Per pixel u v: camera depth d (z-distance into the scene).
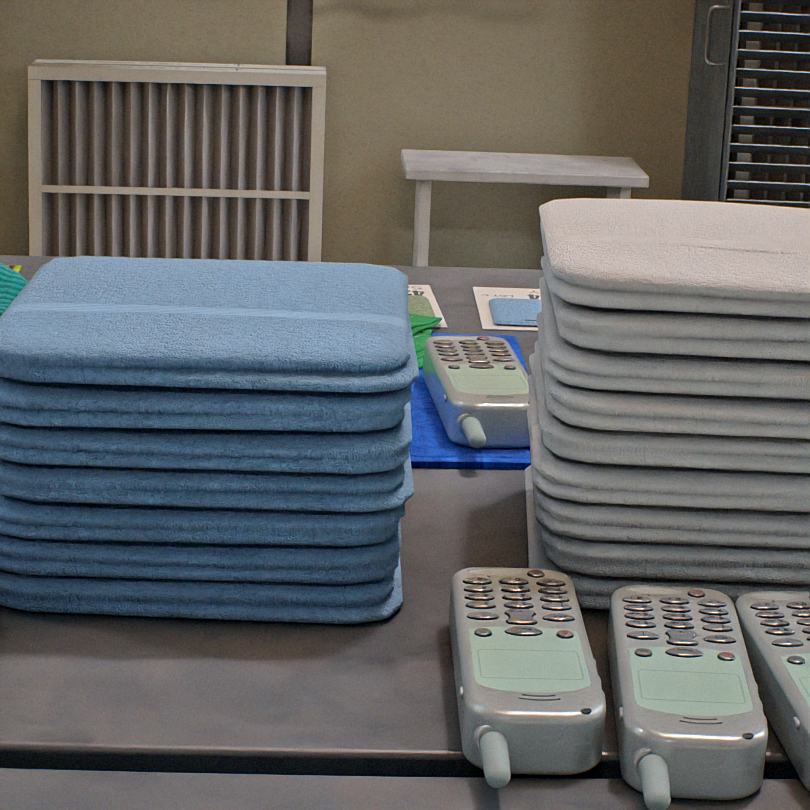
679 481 0.757
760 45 3.113
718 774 0.622
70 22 3.311
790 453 0.756
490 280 1.324
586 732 0.636
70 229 3.334
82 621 0.745
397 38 3.347
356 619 0.750
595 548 0.766
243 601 0.749
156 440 0.730
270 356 0.722
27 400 0.721
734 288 0.735
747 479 0.758
